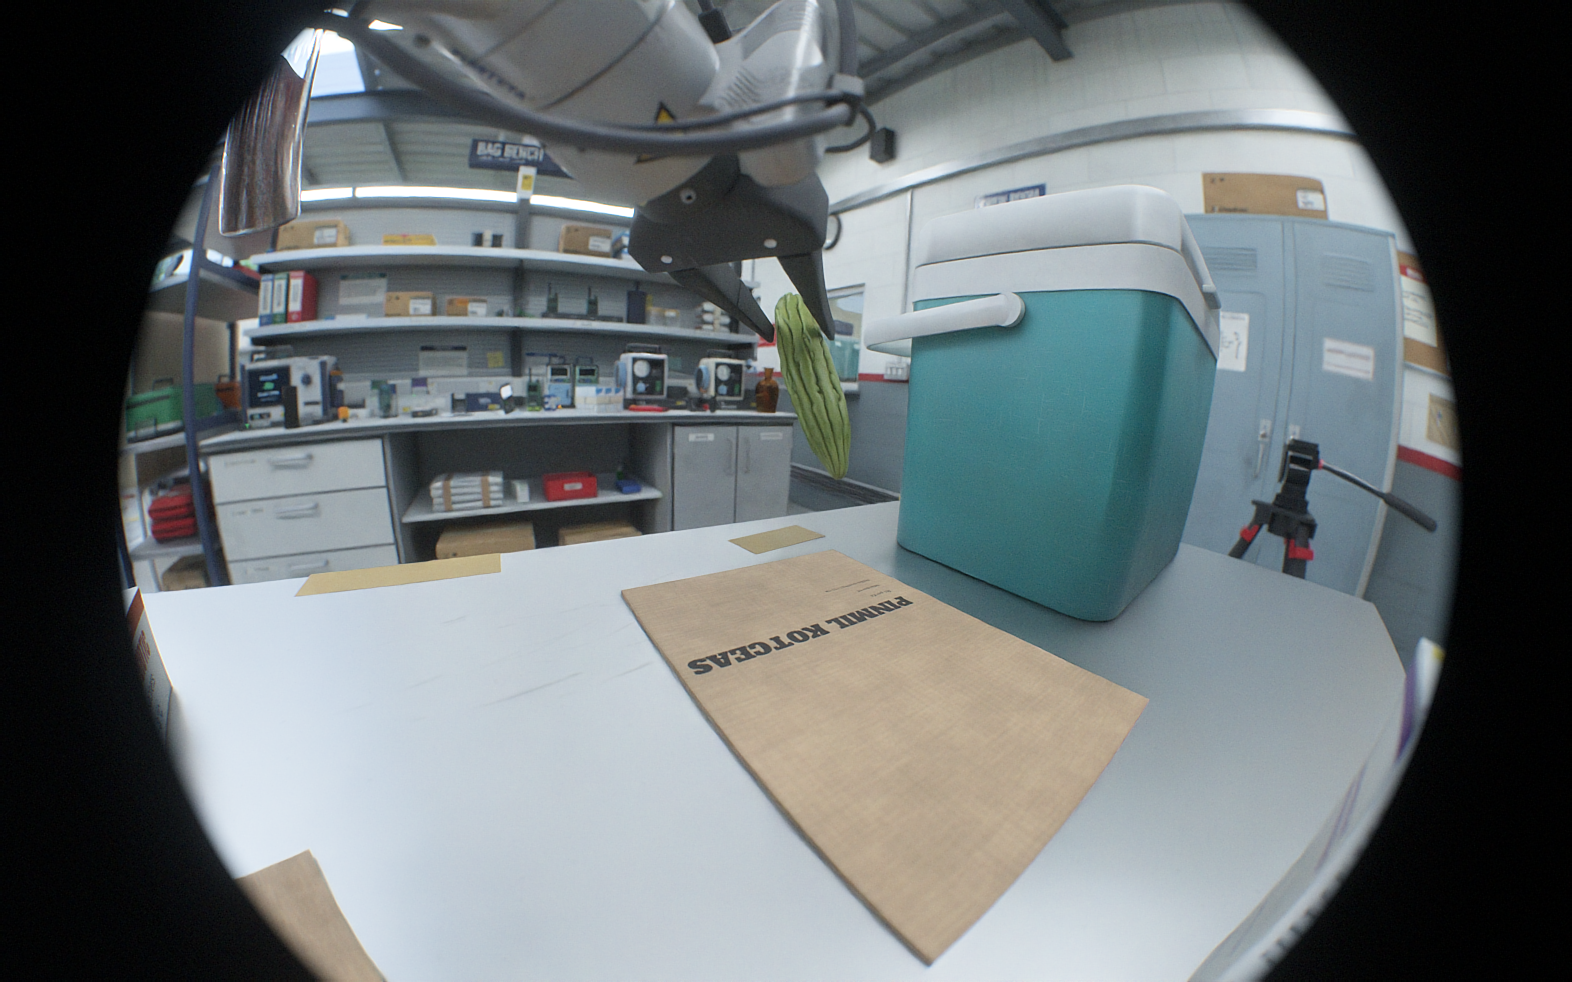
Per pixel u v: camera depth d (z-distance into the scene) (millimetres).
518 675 225
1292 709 187
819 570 395
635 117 117
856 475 3451
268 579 1104
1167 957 80
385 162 3156
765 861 138
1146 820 142
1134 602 358
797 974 98
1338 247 750
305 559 1193
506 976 81
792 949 106
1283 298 970
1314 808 112
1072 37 1579
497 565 358
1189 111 1272
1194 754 174
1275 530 733
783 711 215
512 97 100
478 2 64
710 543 457
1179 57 1187
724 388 2274
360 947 66
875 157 2779
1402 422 825
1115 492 295
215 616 189
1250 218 992
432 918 90
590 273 2179
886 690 235
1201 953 76
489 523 1856
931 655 270
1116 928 99
